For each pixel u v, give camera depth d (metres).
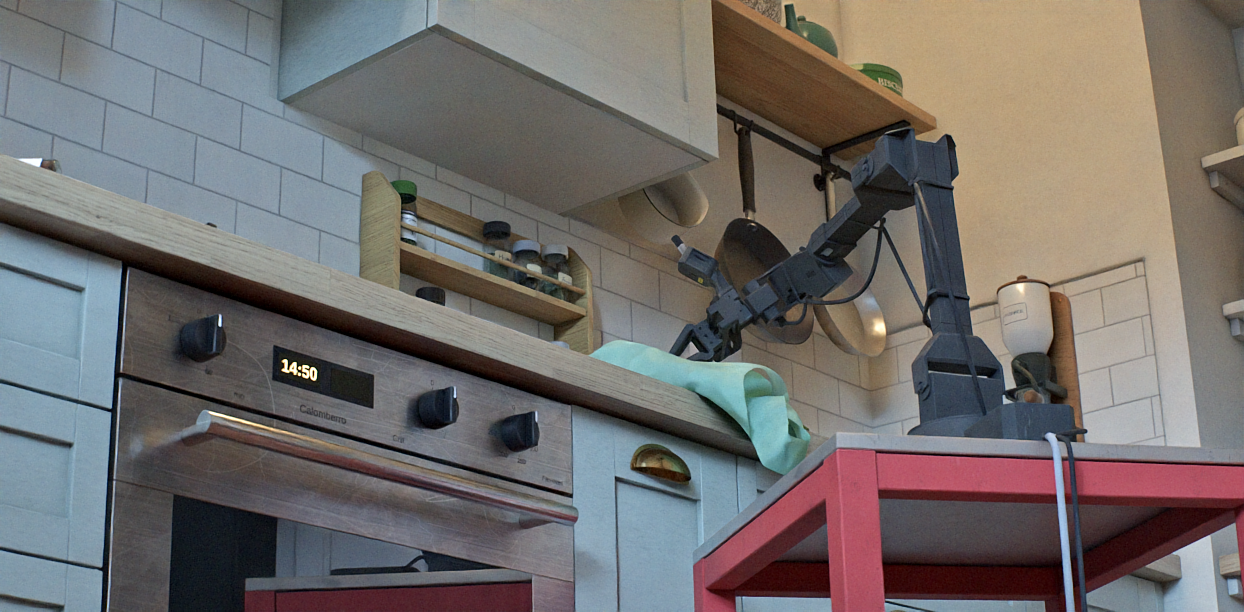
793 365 3.537
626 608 2.140
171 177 2.530
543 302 2.945
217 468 1.740
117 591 1.621
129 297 1.712
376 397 1.916
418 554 1.930
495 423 2.039
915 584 2.190
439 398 1.952
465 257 2.933
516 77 2.670
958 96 3.763
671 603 2.202
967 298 2.101
